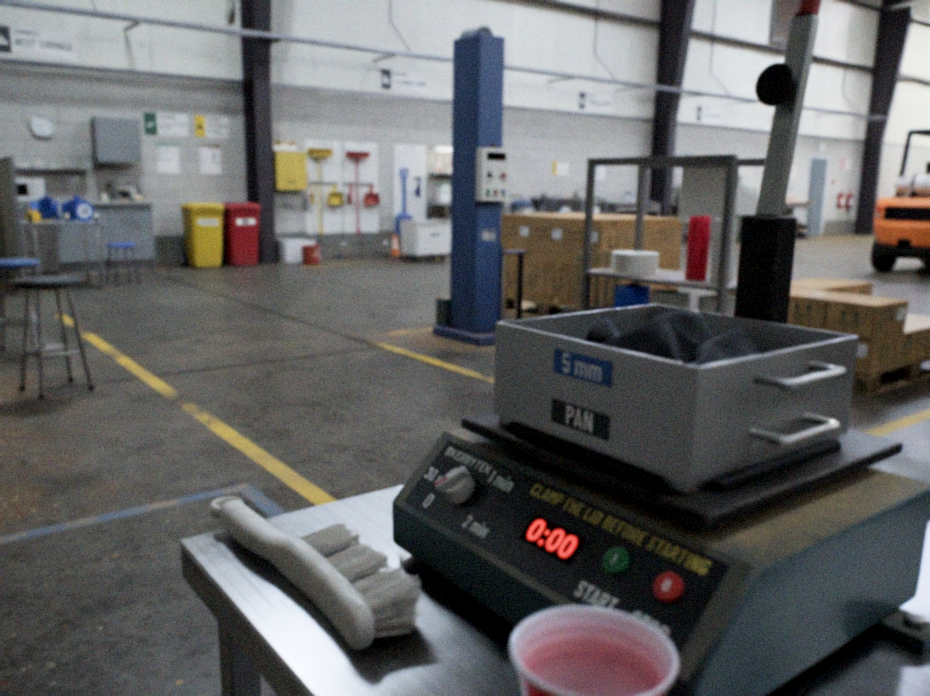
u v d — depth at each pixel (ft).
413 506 2.569
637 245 14.274
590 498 2.170
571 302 20.346
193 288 28.652
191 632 6.645
